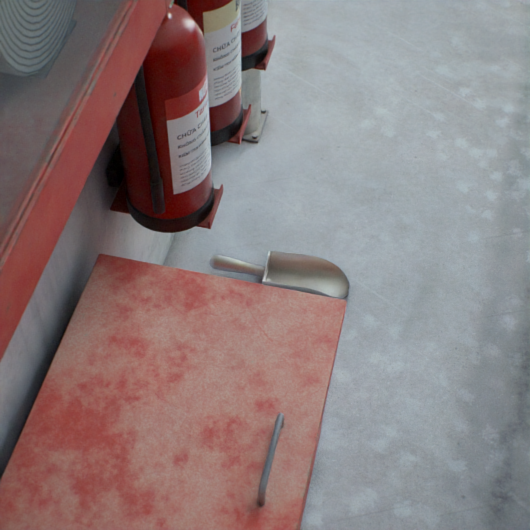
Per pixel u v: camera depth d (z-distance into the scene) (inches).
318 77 98.24
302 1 106.00
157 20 38.76
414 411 74.38
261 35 72.08
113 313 57.70
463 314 80.22
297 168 90.19
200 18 59.40
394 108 95.65
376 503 69.59
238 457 52.03
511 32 103.57
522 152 92.27
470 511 69.39
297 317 57.86
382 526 68.51
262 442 52.62
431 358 77.44
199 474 51.35
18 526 49.30
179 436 52.72
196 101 55.63
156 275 59.56
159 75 52.68
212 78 63.40
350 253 83.98
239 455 52.10
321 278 81.83
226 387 54.72
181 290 58.90
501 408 74.74
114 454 51.95
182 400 54.12
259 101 90.58
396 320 79.67
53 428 52.83
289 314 57.99
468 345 78.31
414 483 70.64
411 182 89.44
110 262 60.10
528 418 74.25
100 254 60.48
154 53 52.09
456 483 70.72
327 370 55.60
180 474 51.32
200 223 63.63
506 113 95.61
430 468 71.42
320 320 57.77
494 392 75.62
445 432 73.31
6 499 50.20
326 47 101.22
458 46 101.88
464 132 93.77
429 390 75.58
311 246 84.36
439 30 103.47
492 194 88.76
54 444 52.23
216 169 89.84
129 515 49.82
